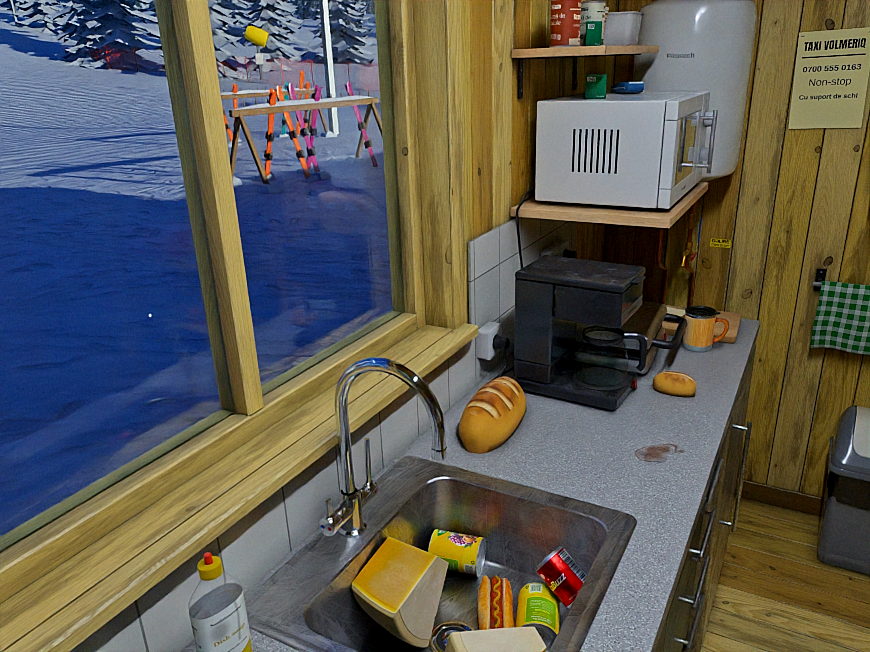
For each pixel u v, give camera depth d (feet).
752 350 6.780
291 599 3.670
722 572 8.037
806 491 8.920
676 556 3.893
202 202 3.572
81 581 2.939
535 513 4.441
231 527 3.563
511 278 6.378
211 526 3.276
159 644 3.249
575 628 3.418
